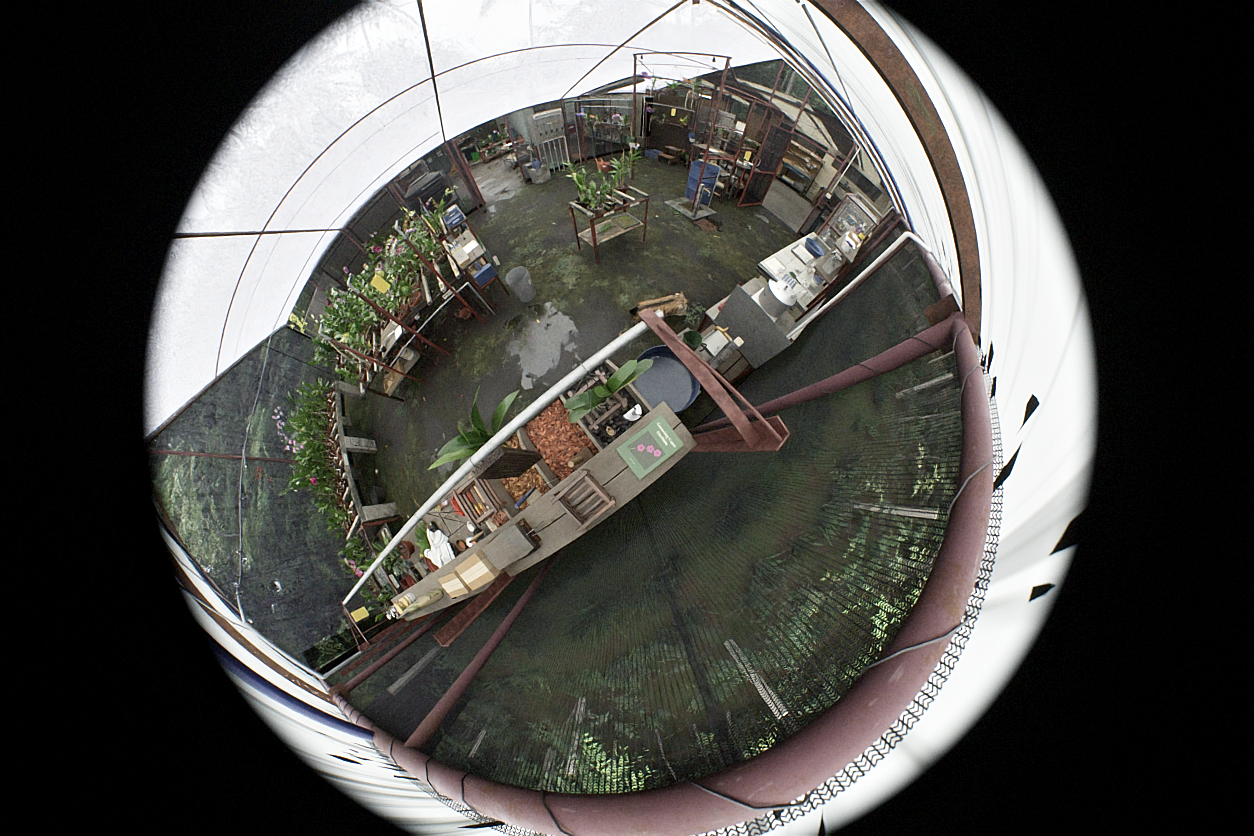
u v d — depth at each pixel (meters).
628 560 0.591
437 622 0.664
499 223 2.795
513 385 2.210
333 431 1.318
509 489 1.127
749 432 0.386
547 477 1.042
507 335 2.322
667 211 2.747
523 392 2.194
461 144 3.329
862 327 0.492
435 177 1.701
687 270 2.473
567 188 2.966
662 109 2.001
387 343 1.473
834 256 1.117
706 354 1.852
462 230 2.138
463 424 2.135
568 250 2.559
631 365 0.565
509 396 0.453
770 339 1.190
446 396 2.198
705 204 2.835
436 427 2.129
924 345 0.122
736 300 1.230
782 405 0.669
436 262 1.668
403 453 2.061
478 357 2.279
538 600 0.621
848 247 0.727
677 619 0.246
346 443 1.443
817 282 1.423
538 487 1.126
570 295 2.405
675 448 0.764
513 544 0.643
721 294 2.405
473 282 1.888
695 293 2.401
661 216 2.712
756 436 0.384
